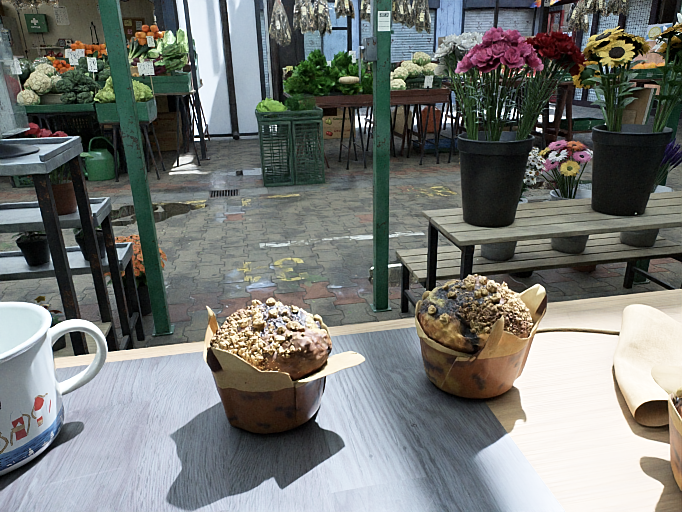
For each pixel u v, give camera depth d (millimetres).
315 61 5277
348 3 5584
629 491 292
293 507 285
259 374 309
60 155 1414
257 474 308
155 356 435
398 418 353
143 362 426
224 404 329
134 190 2093
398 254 2353
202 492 297
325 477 305
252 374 309
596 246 2383
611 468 308
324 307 2542
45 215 1351
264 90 7786
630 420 348
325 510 283
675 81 1711
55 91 5068
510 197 1727
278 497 292
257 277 2911
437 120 7978
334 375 402
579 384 386
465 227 1778
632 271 2633
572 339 446
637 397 344
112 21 1879
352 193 4650
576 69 1705
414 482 300
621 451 321
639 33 9558
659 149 1753
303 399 329
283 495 293
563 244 2301
